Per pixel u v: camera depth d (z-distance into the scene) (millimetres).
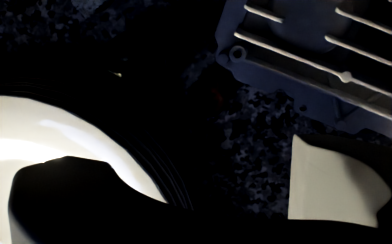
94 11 310
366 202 126
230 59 325
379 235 92
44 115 306
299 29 294
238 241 91
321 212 148
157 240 91
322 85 315
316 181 148
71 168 136
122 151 303
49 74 356
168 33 299
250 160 350
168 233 93
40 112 305
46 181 125
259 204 358
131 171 306
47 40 349
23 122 310
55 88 327
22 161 331
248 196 357
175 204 316
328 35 288
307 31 293
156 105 350
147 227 95
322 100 323
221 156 352
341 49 299
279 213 357
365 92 317
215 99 319
